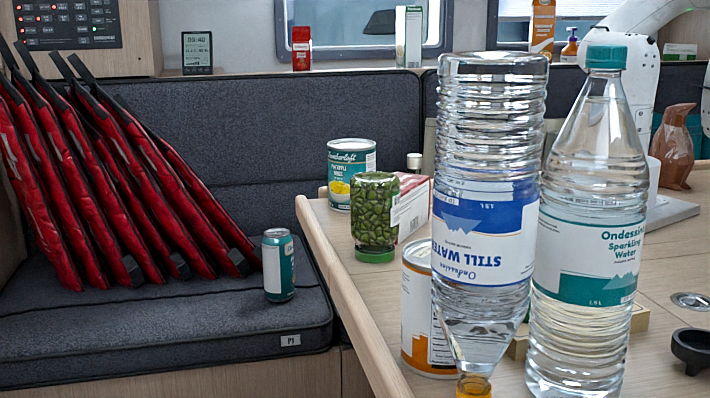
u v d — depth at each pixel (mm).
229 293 1398
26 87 1244
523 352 639
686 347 602
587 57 505
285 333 1304
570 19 2280
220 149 1715
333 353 1354
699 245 936
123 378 1265
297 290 1422
